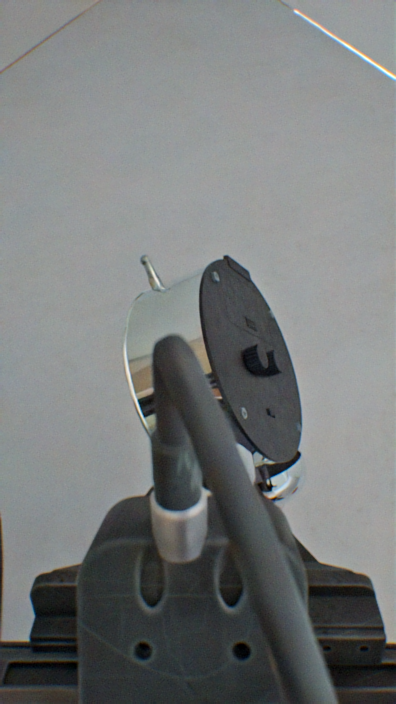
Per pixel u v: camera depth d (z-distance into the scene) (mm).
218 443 77
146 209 639
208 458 76
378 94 696
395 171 657
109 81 704
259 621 70
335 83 702
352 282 607
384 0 639
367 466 539
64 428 552
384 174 655
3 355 578
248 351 267
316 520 522
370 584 182
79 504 527
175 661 109
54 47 723
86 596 108
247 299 301
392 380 569
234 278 294
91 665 109
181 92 698
